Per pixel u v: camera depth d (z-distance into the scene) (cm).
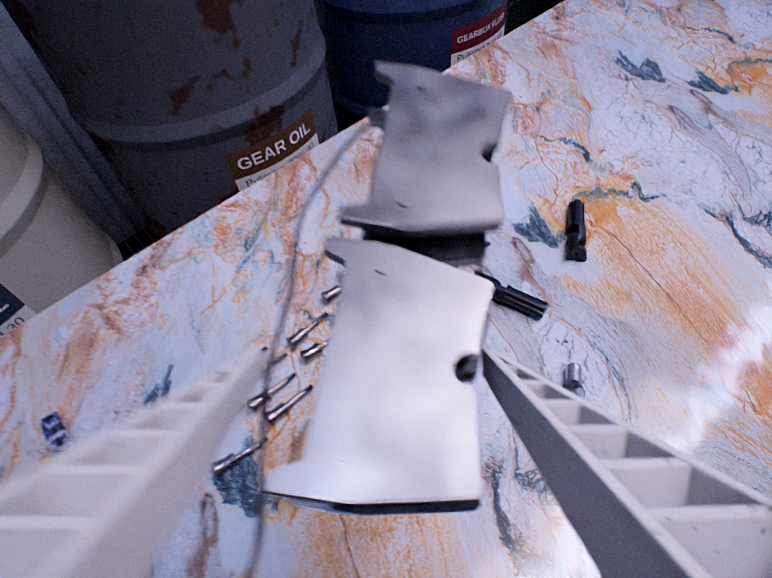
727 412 46.3
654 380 49.0
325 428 14.7
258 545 14.7
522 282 57.9
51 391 54.4
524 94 81.8
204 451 11.4
